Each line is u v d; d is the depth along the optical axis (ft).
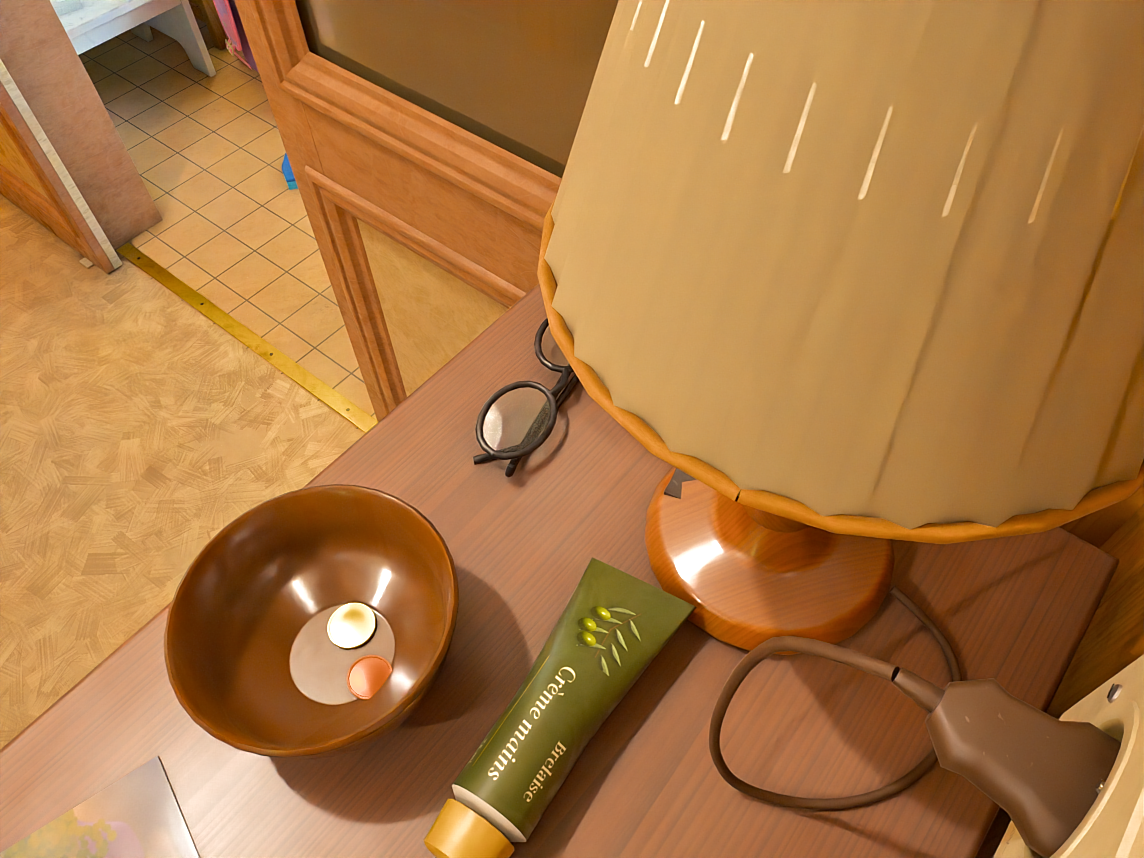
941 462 0.694
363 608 1.380
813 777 1.245
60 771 1.268
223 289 5.568
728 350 0.706
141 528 4.532
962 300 0.607
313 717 1.267
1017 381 0.648
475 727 1.296
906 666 1.340
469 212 2.354
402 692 1.271
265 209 6.027
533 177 2.103
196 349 5.267
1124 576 1.531
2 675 4.073
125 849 1.201
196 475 4.723
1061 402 0.676
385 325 3.301
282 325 5.372
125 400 5.041
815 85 0.566
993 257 0.581
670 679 1.334
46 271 5.695
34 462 4.792
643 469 1.563
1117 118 0.525
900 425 0.685
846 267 0.620
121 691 1.337
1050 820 0.643
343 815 1.226
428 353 3.221
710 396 0.738
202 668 1.225
